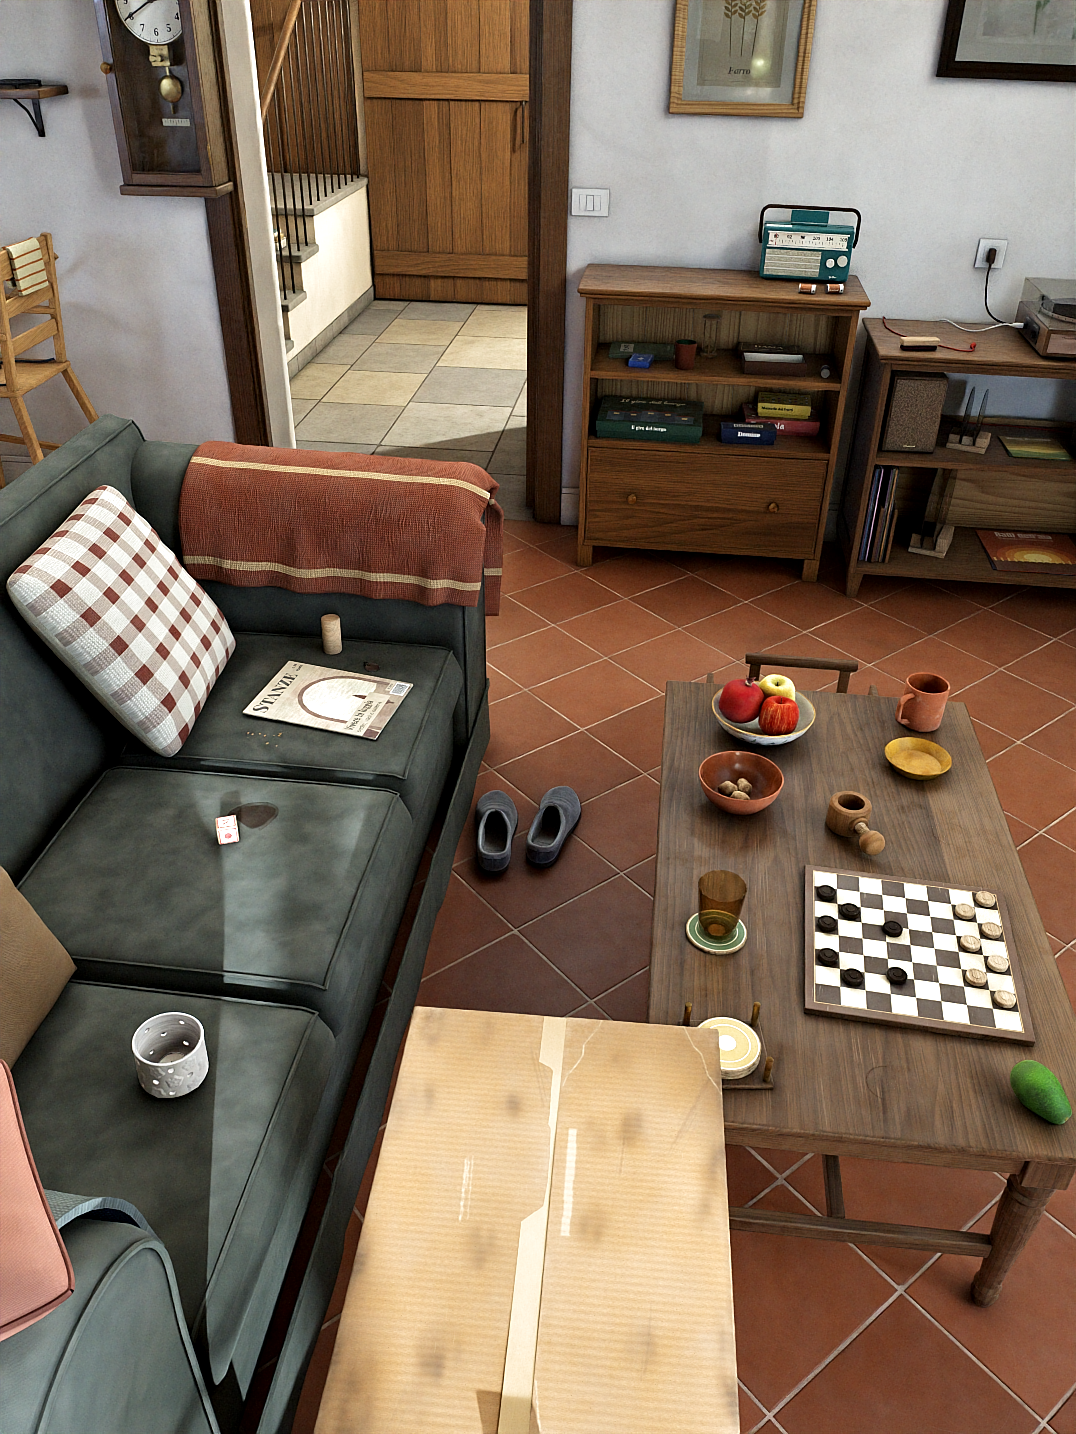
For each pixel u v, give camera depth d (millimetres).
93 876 1831
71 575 1988
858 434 3683
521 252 6704
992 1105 1488
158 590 2169
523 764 2887
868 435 3495
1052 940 2381
